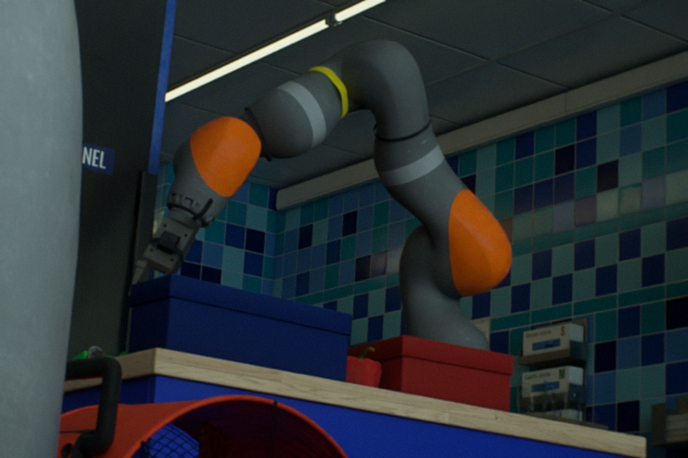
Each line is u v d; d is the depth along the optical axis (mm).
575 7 5212
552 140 5969
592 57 5619
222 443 2143
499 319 6002
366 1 5191
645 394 5343
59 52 1011
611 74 5767
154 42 3230
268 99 3044
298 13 5386
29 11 975
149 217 3140
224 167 2934
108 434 1849
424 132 3185
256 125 3043
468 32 5465
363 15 5387
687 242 5331
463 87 5977
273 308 2628
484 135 6221
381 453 2685
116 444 1881
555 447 2929
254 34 5587
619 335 5493
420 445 2738
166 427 2444
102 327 3066
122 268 3111
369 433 2677
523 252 5971
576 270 5726
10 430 920
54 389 994
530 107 6037
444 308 3265
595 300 5619
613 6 5186
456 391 2843
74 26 1063
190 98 6263
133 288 2595
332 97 3081
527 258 5947
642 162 5573
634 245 5522
